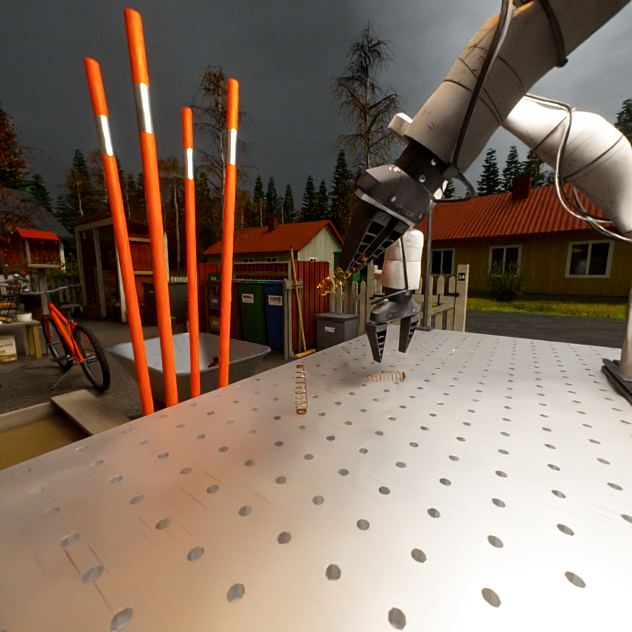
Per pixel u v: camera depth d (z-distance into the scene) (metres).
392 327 1.268
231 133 0.701
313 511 0.282
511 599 0.210
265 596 0.209
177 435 0.413
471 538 0.256
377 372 0.686
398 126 0.329
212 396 0.545
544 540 0.256
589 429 0.439
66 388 2.601
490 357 0.815
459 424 0.448
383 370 0.701
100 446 0.387
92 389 2.578
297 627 0.192
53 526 0.268
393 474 0.335
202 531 0.260
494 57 0.226
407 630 0.191
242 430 0.427
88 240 7.277
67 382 2.741
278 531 0.260
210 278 4.799
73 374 2.953
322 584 0.217
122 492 0.307
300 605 0.204
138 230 6.835
